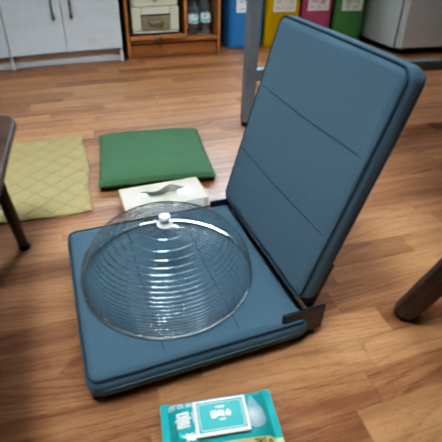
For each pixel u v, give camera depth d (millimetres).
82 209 1190
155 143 1431
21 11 2064
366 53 637
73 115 1739
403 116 599
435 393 740
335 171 692
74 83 2060
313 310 794
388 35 2578
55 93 1947
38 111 1772
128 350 734
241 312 805
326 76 717
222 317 795
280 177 837
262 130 903
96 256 932
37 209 1188
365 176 648
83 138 1565
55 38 2186
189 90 1993
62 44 2213
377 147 623
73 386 751
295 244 788
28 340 830
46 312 889
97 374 698
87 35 2221
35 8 2074
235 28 2529
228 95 1944
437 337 842
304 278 766
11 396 731
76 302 828
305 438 679
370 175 648
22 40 2146
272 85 871
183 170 1299
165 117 1733
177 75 2171
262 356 806
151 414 711
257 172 918
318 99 735
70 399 730
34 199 1229
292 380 765
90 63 2331
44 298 921
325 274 762
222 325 780
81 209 1190
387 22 2560
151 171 1287
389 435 680
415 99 590
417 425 692
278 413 714
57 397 733
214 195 1261
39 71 2218
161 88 2012
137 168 1296
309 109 758
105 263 914
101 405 723
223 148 1513
